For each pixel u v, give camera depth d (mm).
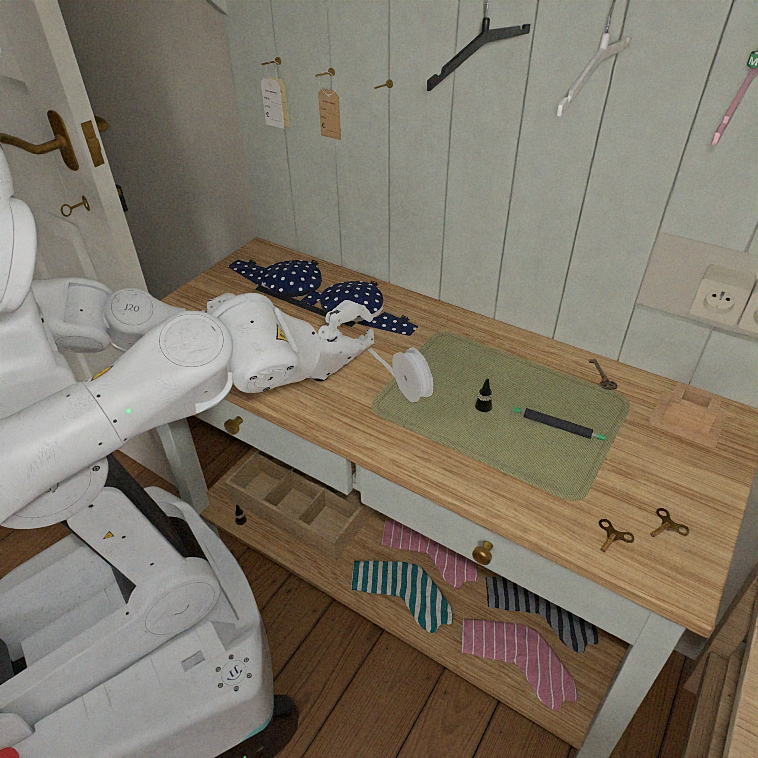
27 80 1167
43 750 1062
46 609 1213
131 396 655
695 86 861
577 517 920
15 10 1073
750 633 810
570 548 883
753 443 1020
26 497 624
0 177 511
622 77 901
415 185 1188
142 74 1437
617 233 1031
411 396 1079
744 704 735
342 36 1098
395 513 1093
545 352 1191
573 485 958
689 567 860
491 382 1127
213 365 676
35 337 763
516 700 1276
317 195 1335
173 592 1128
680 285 1041
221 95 1345
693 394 1036
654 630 893
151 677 1143
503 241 1155
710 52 832
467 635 1360
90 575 1228
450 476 977
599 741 1150
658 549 881
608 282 1089
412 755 1389
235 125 1371
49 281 974
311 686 1496
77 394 644
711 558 870
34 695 1072
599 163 984
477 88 1021
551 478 968
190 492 1549
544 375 1138
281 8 1132
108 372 664
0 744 1050
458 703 1465
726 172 899
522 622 1393
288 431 1131
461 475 979
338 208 1326
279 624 1607
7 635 1194
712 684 1315
